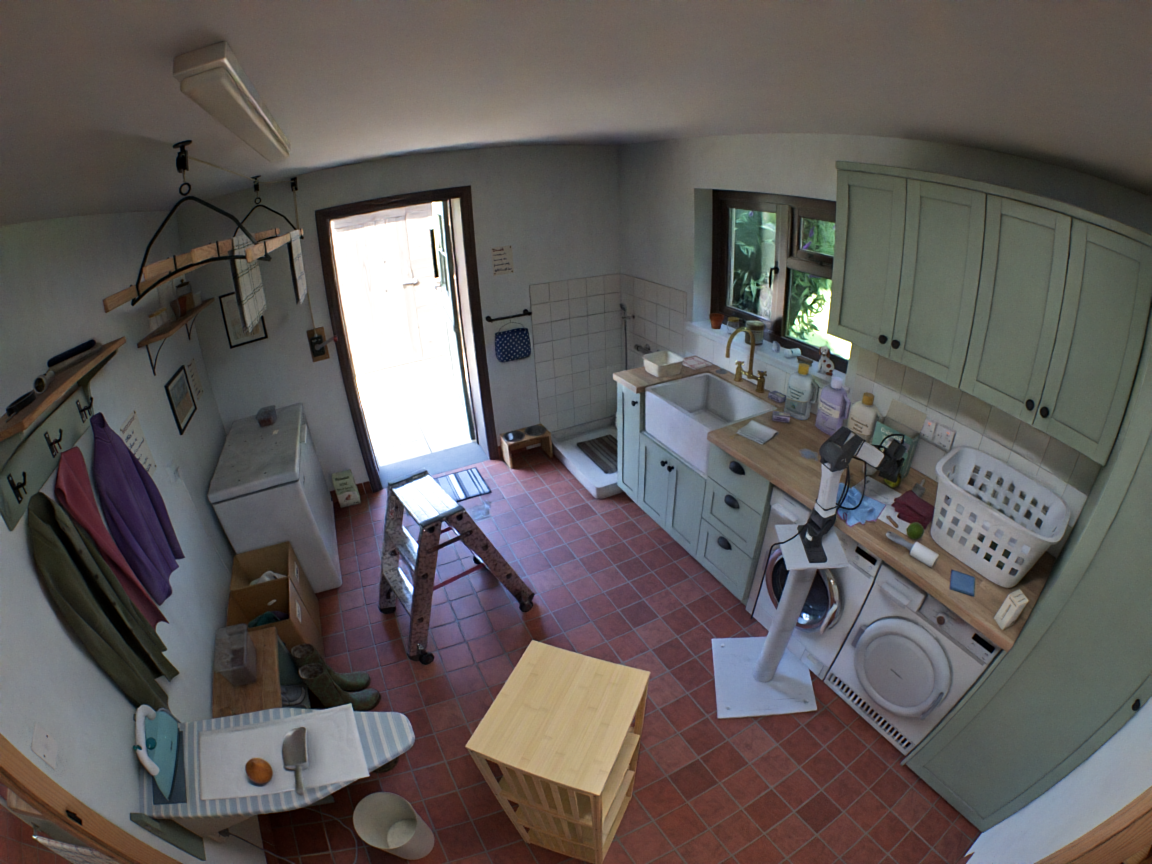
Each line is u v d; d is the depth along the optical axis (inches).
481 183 115.79
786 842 47.54
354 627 90.95
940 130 42.22
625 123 79.78
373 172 101.94
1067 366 35.29
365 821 47.09
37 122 9.52
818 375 88.78
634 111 65.76
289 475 84.60
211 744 32.34
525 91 48.39
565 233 132.41
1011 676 37.25
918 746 50.97
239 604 75.75
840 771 56.72
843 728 64.21
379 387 209.56
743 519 85.81
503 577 91.06
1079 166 28.52
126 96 14.93
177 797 24.85
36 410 21.82
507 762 32.69
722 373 112.24
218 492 78.10
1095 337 30.69
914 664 52.67
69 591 25.52
